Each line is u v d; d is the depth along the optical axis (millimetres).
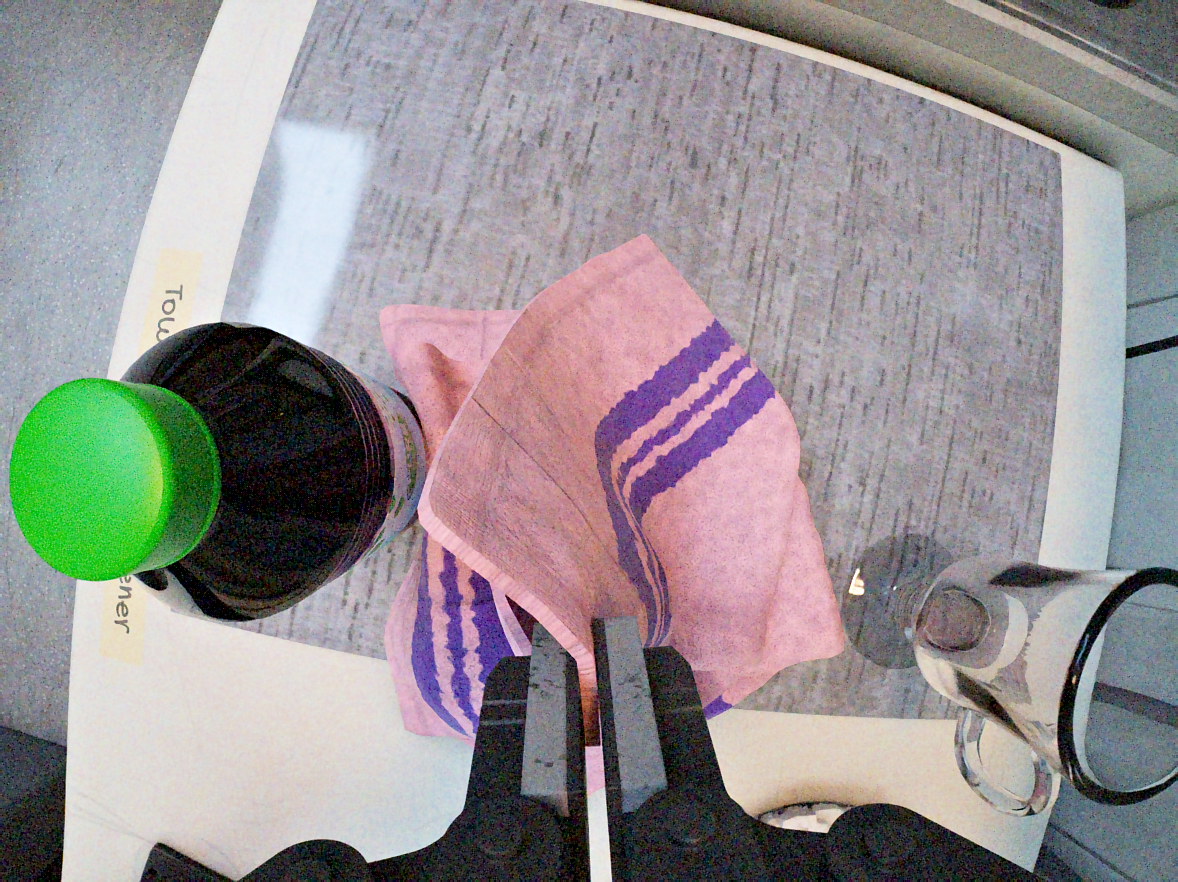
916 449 304
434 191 288
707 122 304
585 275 247
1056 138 351
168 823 258
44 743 985
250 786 264
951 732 300
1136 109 297
